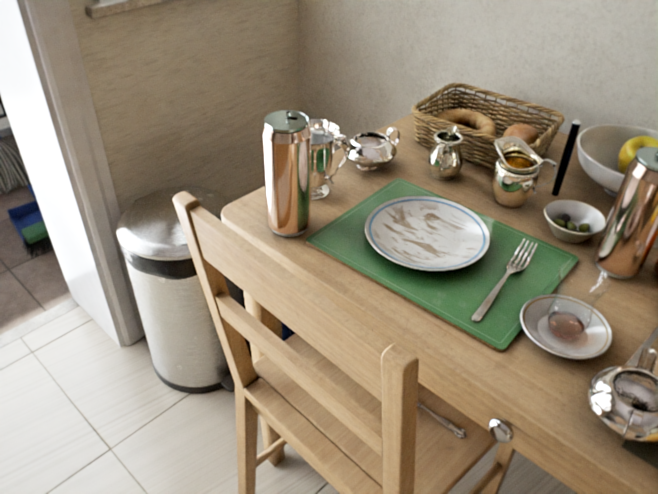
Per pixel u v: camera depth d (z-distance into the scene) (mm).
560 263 849
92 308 1724
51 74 1178
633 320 766
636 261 804
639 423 566
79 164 1317
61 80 1198
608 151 1058
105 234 1459
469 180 1039
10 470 1376
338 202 975
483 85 1305
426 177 1044
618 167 1027
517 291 799
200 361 1494
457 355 714
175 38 1367
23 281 1914
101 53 1250
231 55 1512
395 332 746
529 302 765
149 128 1429
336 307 606
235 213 945
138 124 1401
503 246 879
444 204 938
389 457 677
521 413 648
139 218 1336
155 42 1334
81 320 1777
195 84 1470
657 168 719
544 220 945
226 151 1654
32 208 2213
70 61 1198
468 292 796
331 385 730
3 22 1175
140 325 1702
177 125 1487
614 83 1100
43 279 1924
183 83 1442
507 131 1098
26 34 1119
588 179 1051
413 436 646
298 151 801
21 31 1124
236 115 1620
